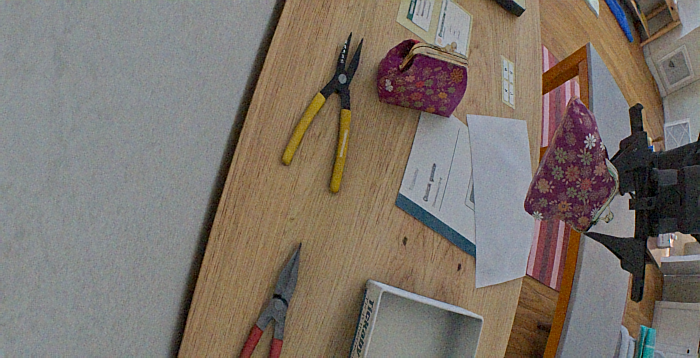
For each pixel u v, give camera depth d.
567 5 1.298
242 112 0.416
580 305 0.331
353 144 0.372
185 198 0.287
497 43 0.395
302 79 0.379
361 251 0.358
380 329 0.346
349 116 0.364
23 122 0.078
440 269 0.357
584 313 0.330
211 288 0.351
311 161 0.368
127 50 0.134
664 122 1.289
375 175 0.368
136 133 0.167
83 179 0.126
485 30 0.397
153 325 0.276
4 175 0.073
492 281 0.354
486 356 0.344
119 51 0.127
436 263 0.358
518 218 0.364
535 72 0.393
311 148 0.370
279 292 0.341
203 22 0.211
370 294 0.322
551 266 1.105
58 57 0.088
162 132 0.202
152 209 0.218
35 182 0.091
